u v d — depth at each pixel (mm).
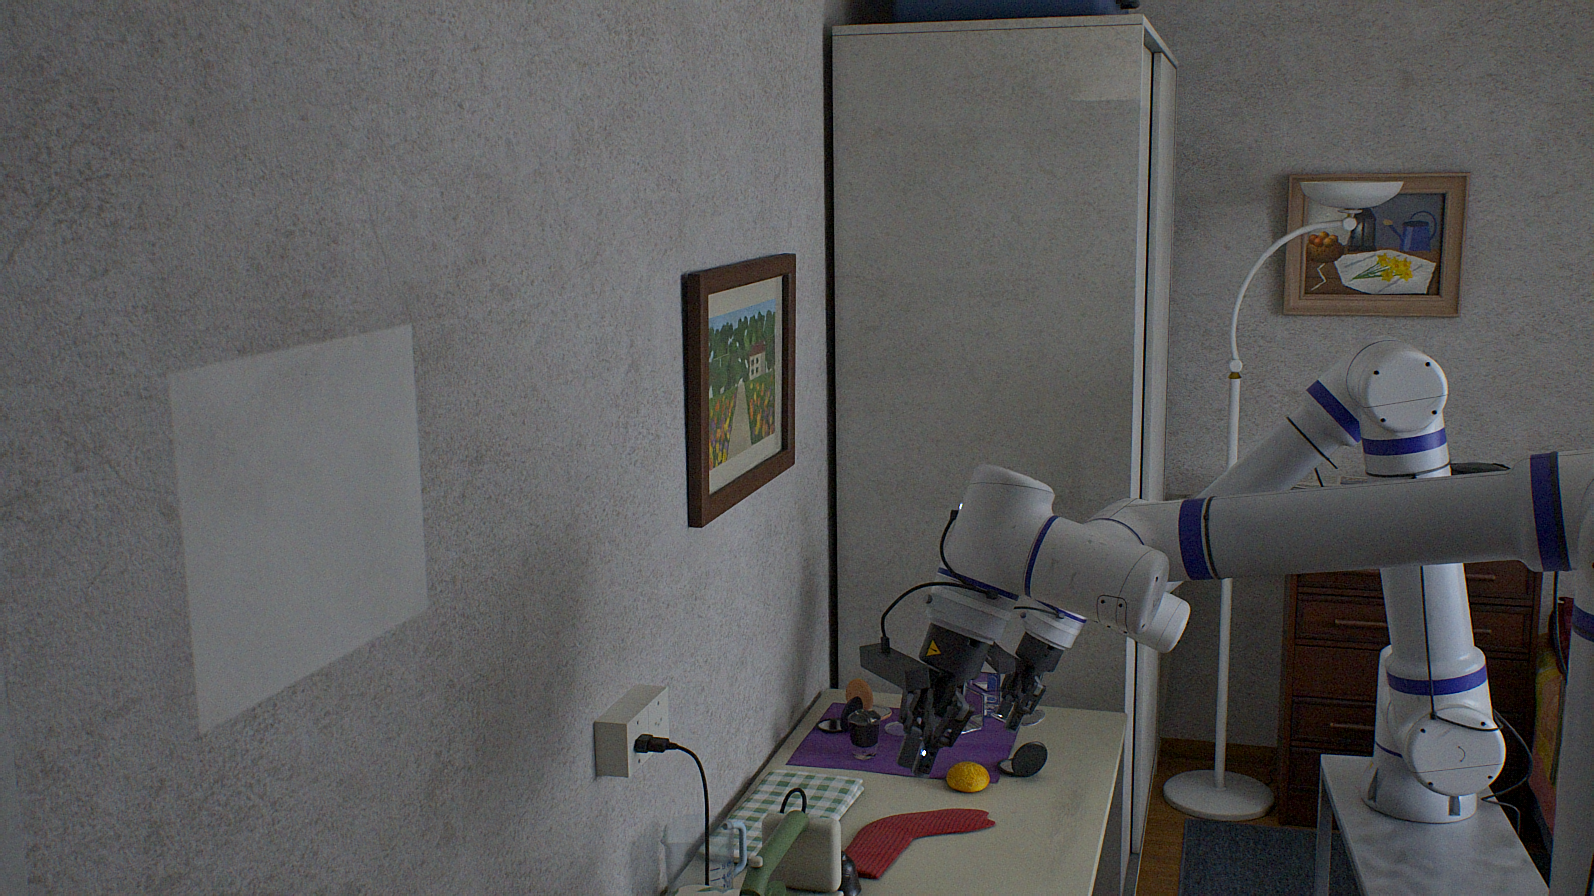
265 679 1313
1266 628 4541
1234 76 4289
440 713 1609
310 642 1375
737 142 2477
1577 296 4151
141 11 1136
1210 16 4278
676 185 2218
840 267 3013
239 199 1255
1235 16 4260
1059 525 1764
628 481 2084
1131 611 1707
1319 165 4270
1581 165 4092
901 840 2395
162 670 1186
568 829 1936
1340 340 4338
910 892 2241
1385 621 4022
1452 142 4167
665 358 2202
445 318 1588
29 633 1053
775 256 2627
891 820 2464
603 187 1966
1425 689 2555
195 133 1199
